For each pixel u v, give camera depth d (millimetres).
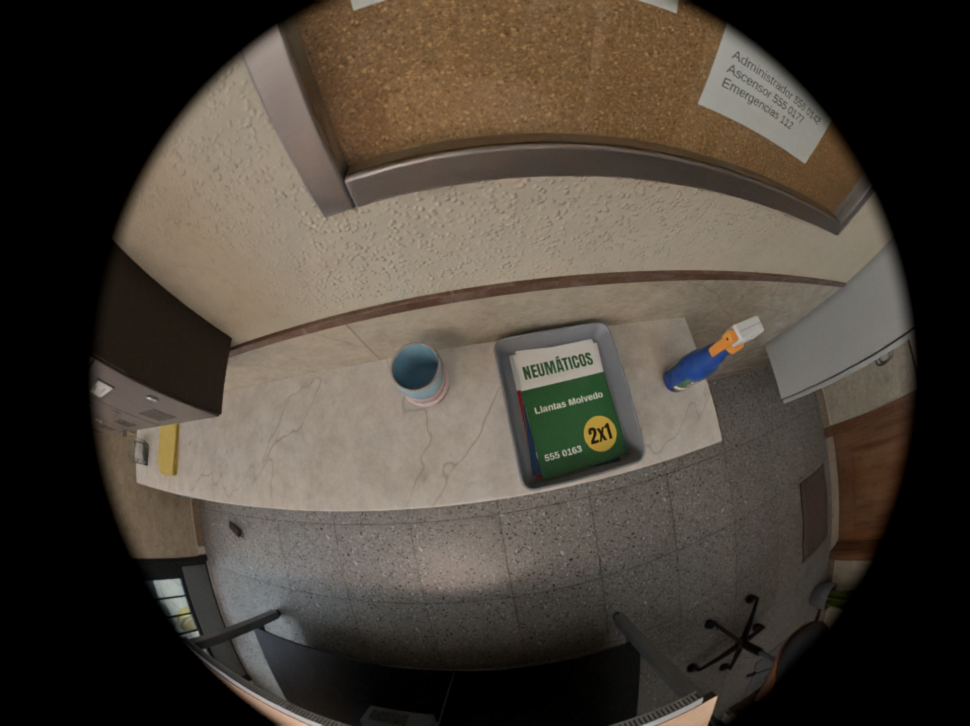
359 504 441
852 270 354
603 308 476
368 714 553
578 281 384
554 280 378
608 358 499
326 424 486
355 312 367
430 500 447
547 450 462
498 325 480
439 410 495
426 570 1102
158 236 123
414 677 725
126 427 245
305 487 447
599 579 1076
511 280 375
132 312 128
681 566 1065
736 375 1374
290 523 1141
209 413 273
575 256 344
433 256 307
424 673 737
